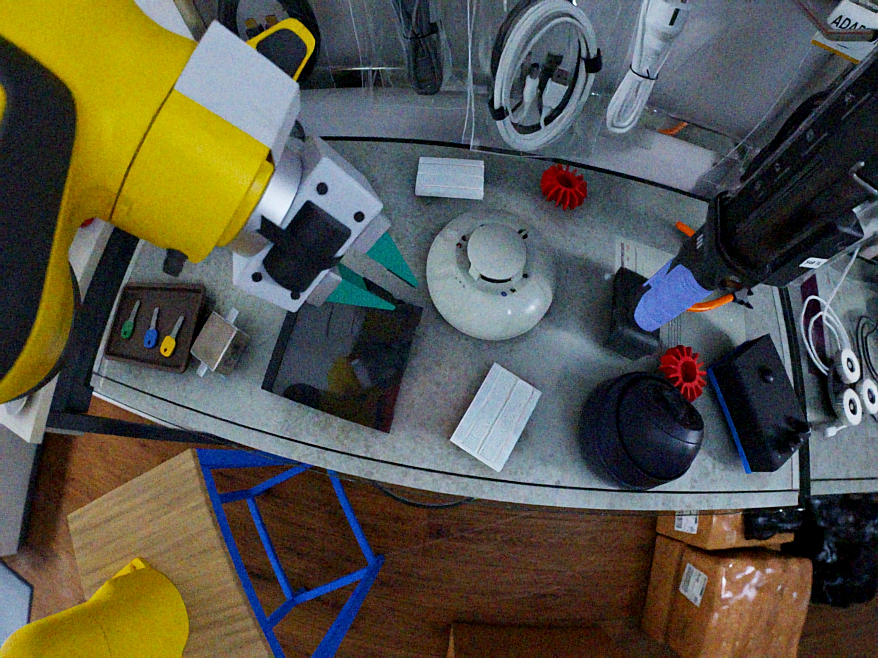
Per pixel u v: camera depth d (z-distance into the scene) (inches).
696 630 27.84
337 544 45.01
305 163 6.26
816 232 7.63
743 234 5.89
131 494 17.07
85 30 2.45
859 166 2.96
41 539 43.08
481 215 13.49
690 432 8.34
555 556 43.26
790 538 29.08
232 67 4.08
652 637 34.85
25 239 2.17
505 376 12.57
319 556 44.43
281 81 4.81
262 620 15.76
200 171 4.18
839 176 3.37
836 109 3.33
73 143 2.59
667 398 9.54
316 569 43.80
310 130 18.77
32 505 45.25
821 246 7.76
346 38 12.98
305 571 43.68
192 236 4.77
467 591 42.35
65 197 2.65
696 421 8.96
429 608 41.73
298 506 46.82
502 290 12.36
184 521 16.65
